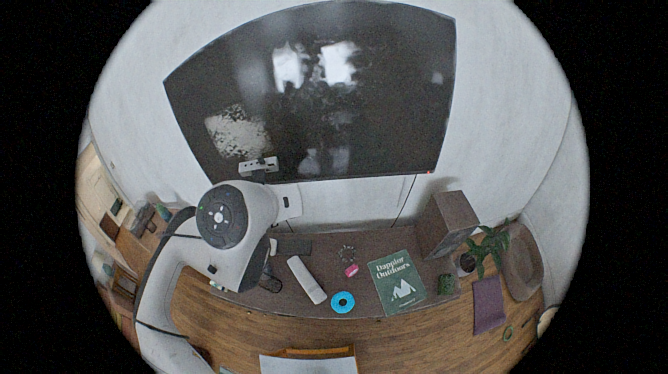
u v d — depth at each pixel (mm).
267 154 463
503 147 477
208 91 304
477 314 561
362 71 300
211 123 373
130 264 872
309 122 395
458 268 814
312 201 761
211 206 134
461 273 786
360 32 232
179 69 226
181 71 234
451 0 133
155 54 178
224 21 216
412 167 487
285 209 288
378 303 521
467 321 567
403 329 702
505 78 256
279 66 289
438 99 323
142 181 692
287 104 359
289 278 645
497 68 246
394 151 449
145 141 456
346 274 609
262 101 348
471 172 607
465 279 829
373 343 668
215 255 139
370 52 266
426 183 668
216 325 721
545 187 543
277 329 782
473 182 653
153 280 80
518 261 637
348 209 800
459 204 494
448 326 606
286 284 623
